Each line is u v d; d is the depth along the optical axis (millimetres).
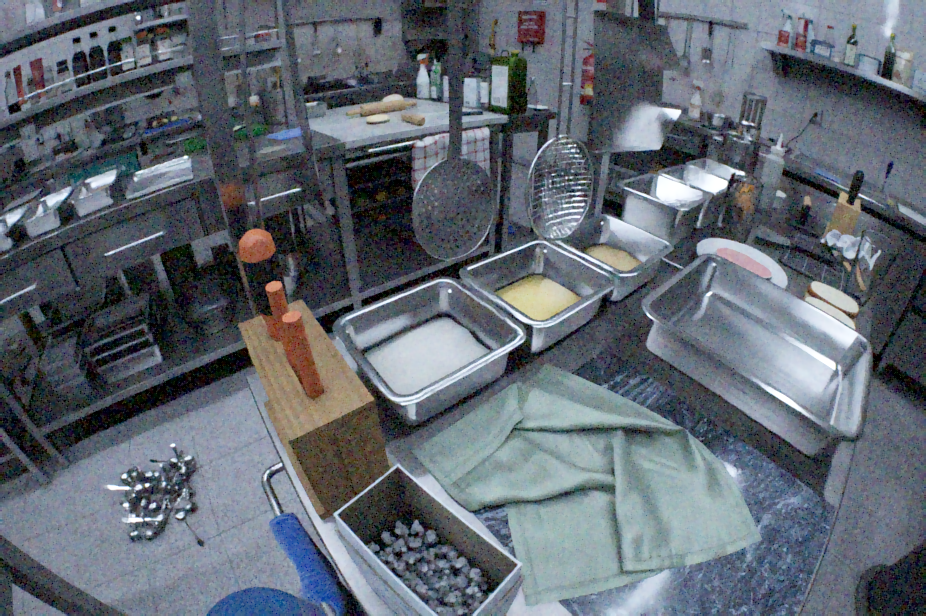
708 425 392
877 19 1166
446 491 347
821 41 1395
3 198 1649
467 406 433
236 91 2858
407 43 3785
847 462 316
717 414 405
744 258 681
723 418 399
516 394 422
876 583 642
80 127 2246
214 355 1402
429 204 418
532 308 552
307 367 266
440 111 1844
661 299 505
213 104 283
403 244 2105
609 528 306
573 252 606
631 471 343
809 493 298
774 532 274
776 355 478
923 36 967
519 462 364
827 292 562
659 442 379
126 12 998
